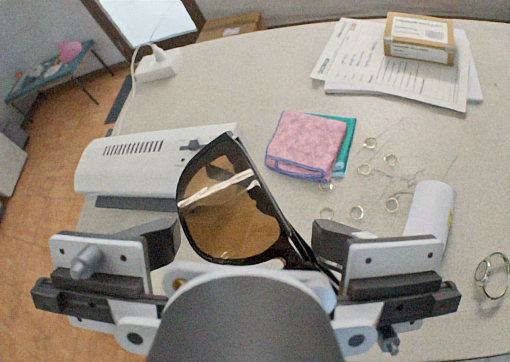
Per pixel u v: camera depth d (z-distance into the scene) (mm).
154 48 713
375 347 346
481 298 322
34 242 1989
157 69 738
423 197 367
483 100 453
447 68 498
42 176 2342
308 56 634
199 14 2069
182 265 97
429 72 508
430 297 109
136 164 536
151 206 530
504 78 456
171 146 527
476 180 400
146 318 93
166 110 694
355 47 593
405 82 514
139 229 160
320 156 485
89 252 105
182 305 78
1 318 1756
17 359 1525
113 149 580
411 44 501
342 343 93
